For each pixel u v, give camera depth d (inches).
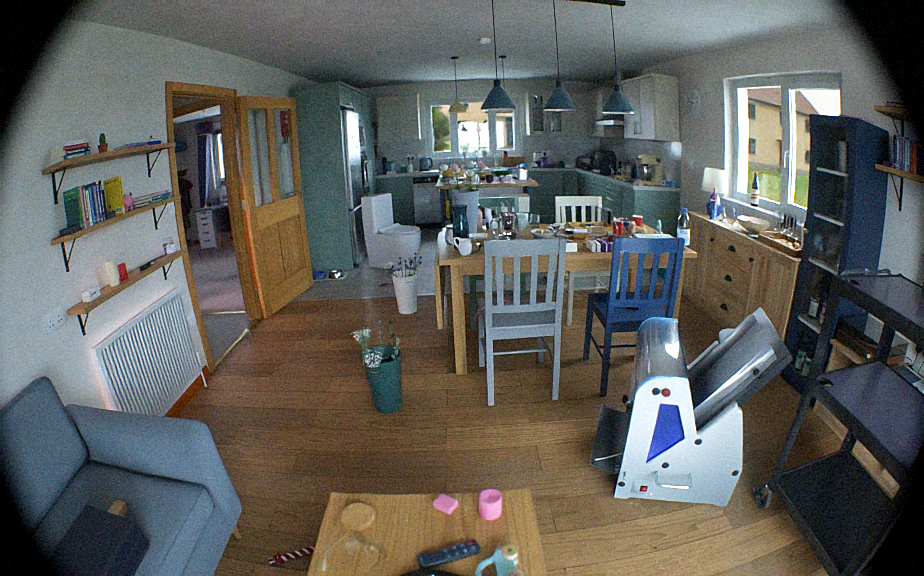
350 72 196.23
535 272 86.06
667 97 159.54
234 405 96.98
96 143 61.24
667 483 62.04
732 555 49.40
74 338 57.78
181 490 46.68
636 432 61.15
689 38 115.09
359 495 49.77
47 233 49.94
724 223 122.48
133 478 46.87
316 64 163.09
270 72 149.59
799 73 83.87
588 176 239.50
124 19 56.05
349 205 193.60
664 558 52.60
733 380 57.39
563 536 60.28
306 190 187.72
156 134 83.02
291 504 67.84
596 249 98.48
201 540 45.50
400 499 49.22
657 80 156.99
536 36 139.39
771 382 91.65
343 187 187.83
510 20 117.93
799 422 48.40
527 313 97.14
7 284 39.95
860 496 42.49
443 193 196.50
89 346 62.19
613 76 227.07
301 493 70.66
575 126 261.26
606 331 91.77
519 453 80.37
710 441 56.87
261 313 149.44
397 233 187.34
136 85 71.04
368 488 72.64
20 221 42.41
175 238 95.95
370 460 79.93
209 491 50.90
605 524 61.39
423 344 126.02
